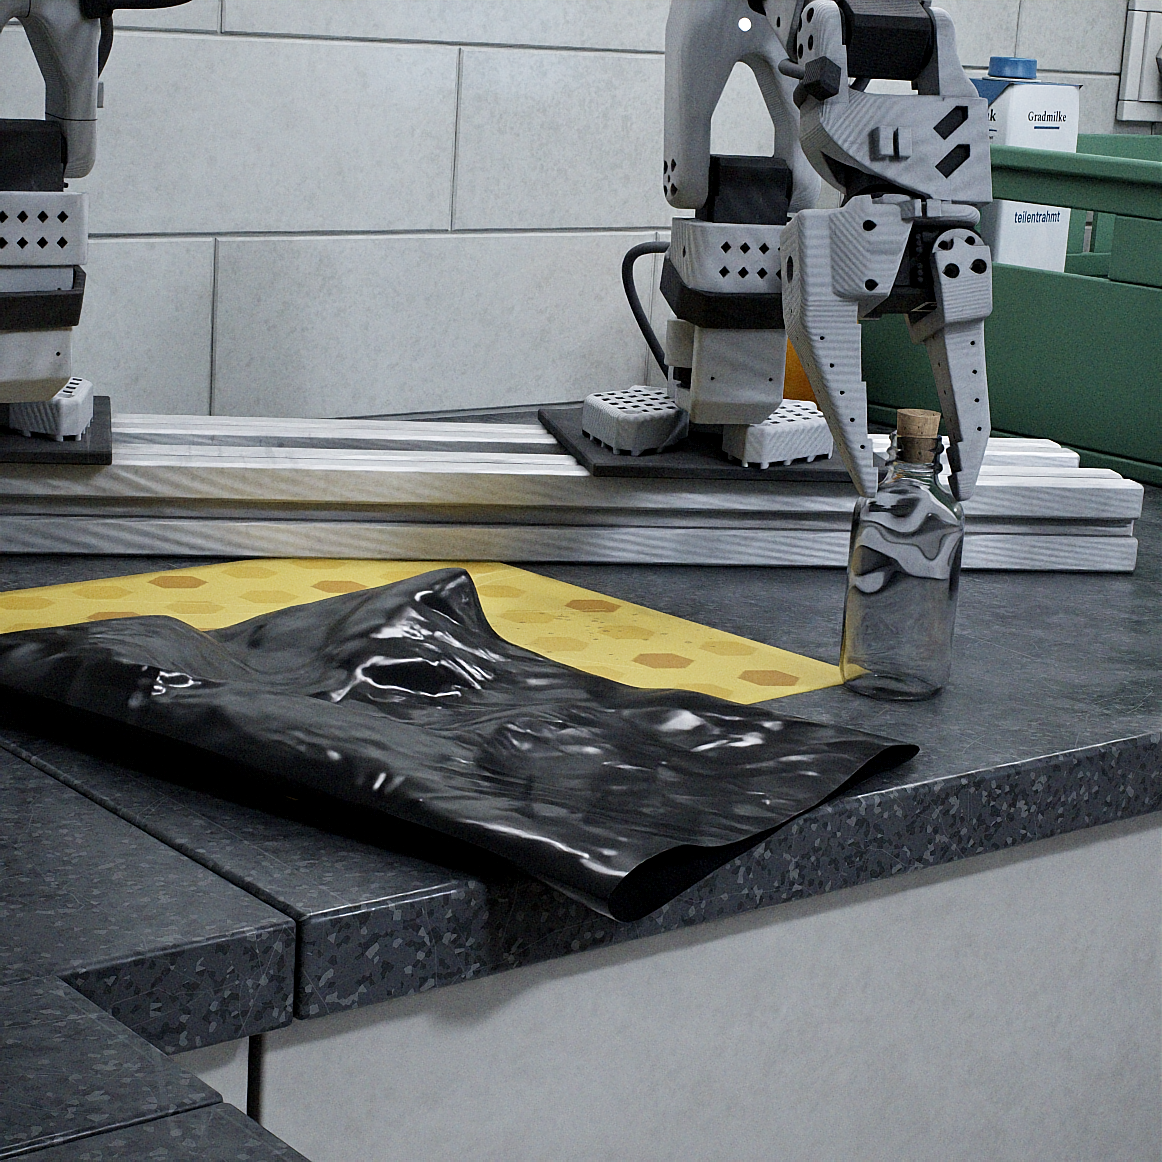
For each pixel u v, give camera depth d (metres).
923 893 0.823
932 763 0.804
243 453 1.043
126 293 1.256
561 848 0.668
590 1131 0.748
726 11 1.001
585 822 0.692
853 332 0.858
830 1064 0.812
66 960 0.601
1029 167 1.355
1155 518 1.235
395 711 0.809
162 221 1.260
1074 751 0.829
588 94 1.414
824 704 0.866
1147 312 1.314
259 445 1.093
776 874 0.747
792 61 0.904
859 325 0.858
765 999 0.785
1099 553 1.099
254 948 0.630
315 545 1.032
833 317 0.856
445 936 0.670
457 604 0.880
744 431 1.045
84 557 1.014
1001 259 1.434
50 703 0.768
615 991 0.742
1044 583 1.075
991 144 1.377
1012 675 0.920
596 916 0.704
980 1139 0.872
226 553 1.026
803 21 0.877
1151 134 1.737
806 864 0.755
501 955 0.684
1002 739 0.836
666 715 0.818
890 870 0.780
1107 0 1.676
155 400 1.280
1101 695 0.900
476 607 0.888
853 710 0.860
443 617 0.868
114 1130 0.518
